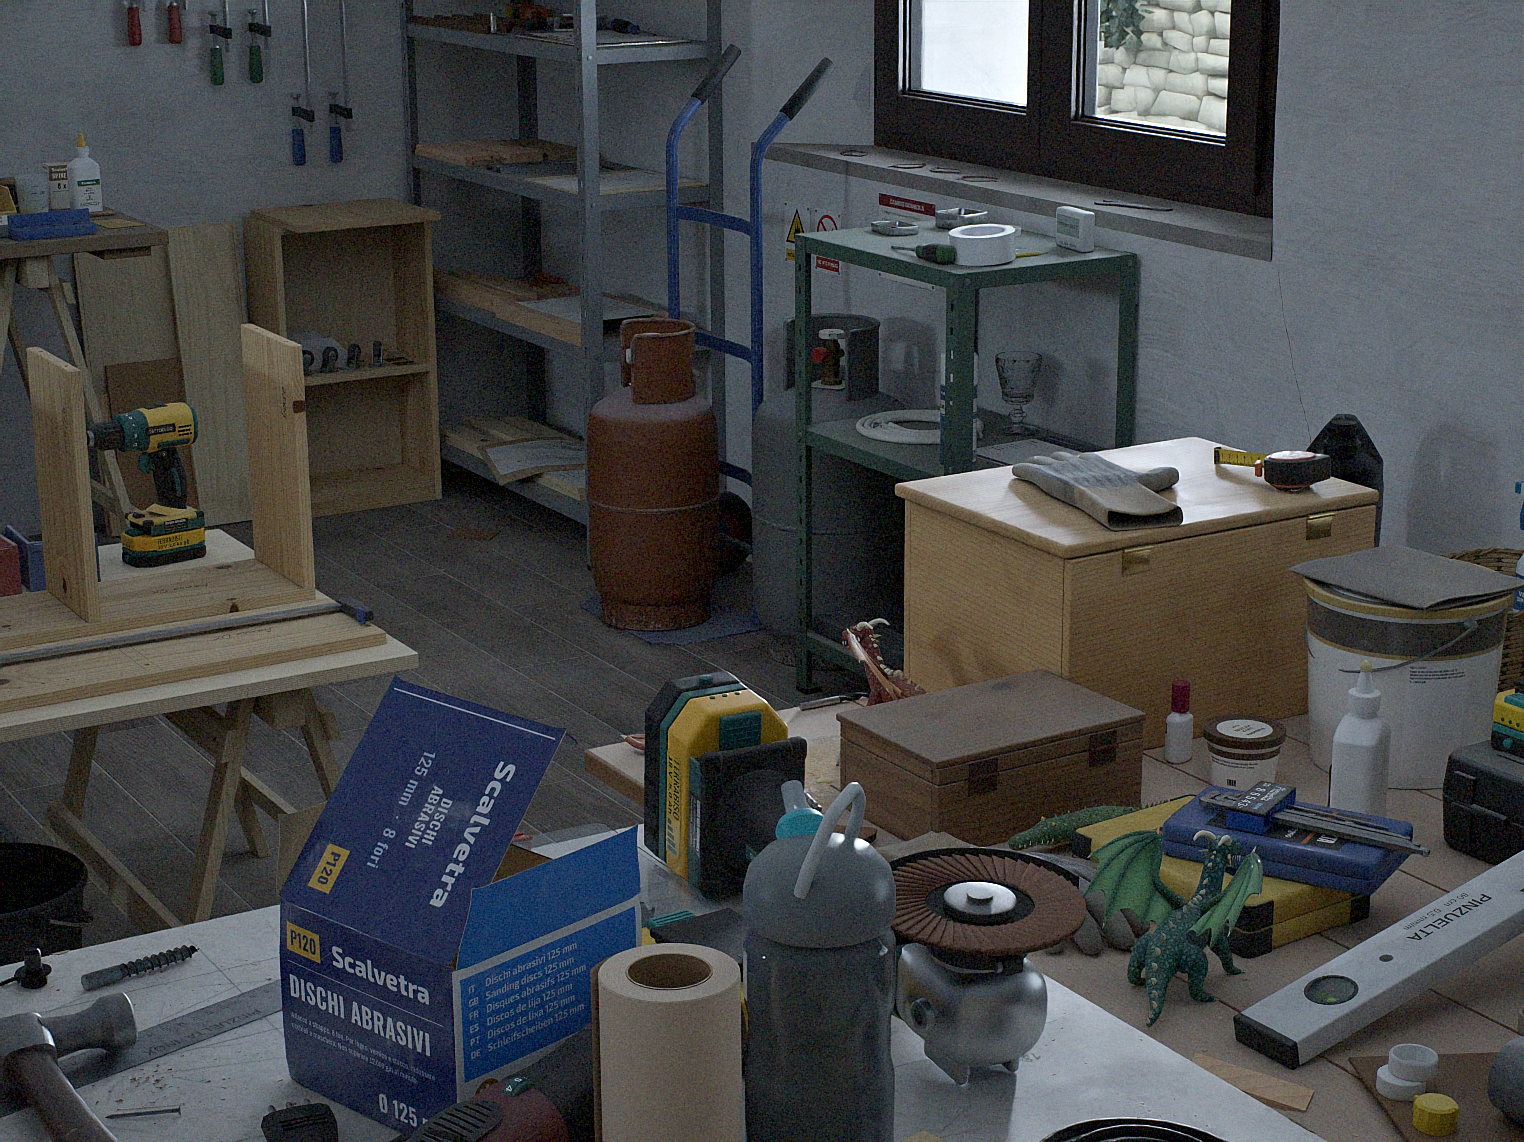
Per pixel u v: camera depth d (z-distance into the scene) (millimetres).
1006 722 2523
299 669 3625
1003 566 2715
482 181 6162
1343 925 2299
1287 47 4297
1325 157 4259
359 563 6049
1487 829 2417
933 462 4739
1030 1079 1480
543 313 6037
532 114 6643
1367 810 2456
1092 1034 1533
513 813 1392
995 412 5144
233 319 6350
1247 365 4498
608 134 6322
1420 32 4043
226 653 3636
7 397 6198
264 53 6323
